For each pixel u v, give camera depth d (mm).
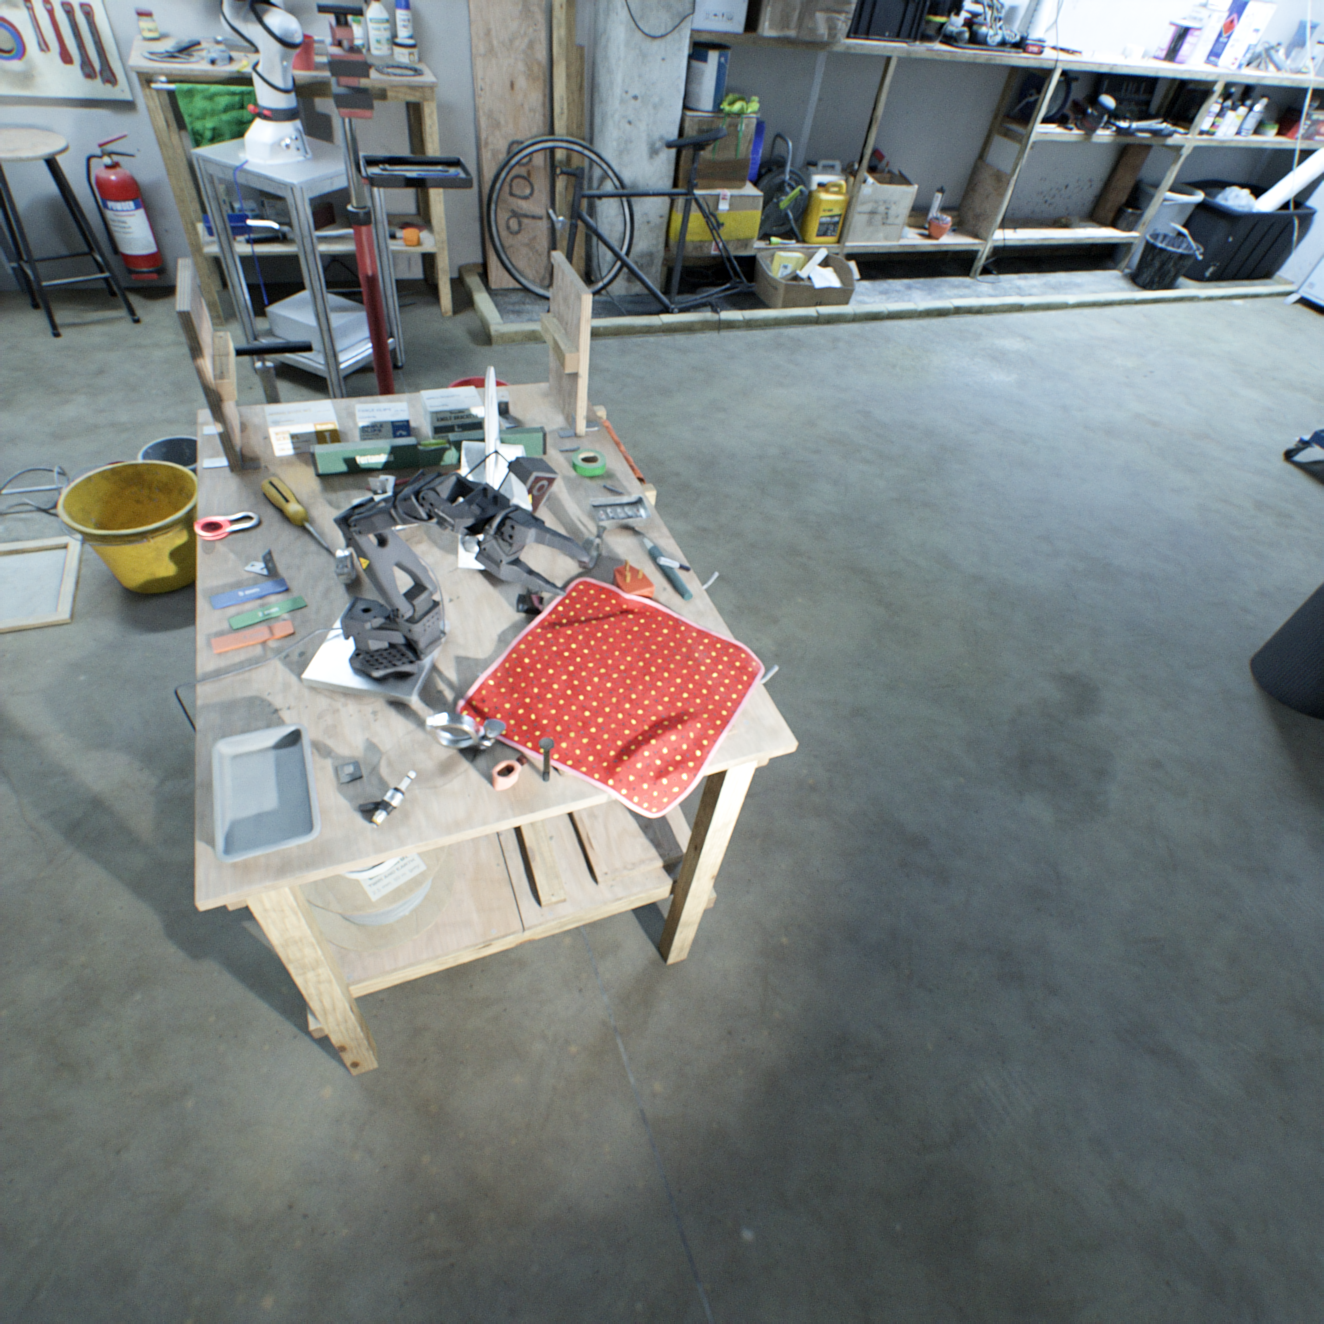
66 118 2925
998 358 3926
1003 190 4294
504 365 3283
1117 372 3976
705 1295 1242
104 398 2773
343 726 972
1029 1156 1435
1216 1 4105
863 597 2500
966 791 2006
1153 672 2410
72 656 1971
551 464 1424
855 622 2412
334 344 2770
